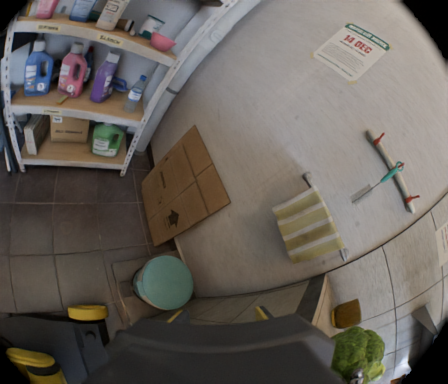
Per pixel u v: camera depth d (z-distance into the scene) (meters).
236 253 0.627
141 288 0.436
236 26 0.612
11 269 0.225
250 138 0.589
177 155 0.864
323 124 0.389
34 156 0.471
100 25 0.241
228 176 0.667
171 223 0.834
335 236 0.314
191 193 0.766
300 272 0.432
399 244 0.204
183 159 0.829
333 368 0.085
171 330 0.055
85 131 0.708
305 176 0.387
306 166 0.439
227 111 0.672
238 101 0.627
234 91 0.641
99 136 0.711
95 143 0.739
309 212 0.368
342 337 0.130
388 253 0.227
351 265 0.309
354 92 0.294
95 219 0.739
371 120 0.271
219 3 0.348
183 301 0.495
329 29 0.280
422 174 0.157
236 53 0.624
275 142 0.515
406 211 0.201
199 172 0.763
